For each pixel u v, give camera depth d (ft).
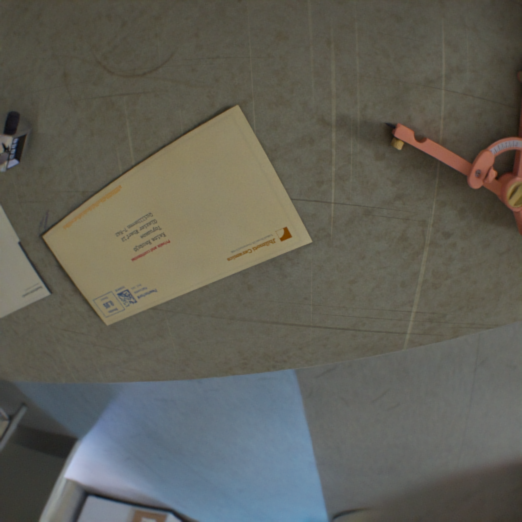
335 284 0.930
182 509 8.225
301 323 1.006
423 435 5.204
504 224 0.782
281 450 5.748
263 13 0.629
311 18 0.624
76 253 0.981
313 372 4.650
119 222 0.912
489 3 0.526
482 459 5.600
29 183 0.890
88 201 0.893
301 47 0.659
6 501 5.148
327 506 6.972
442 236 0.825
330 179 0.797
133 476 7.451
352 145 0.752
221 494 7.160
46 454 6.496
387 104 0.695
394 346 1.011
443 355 4.281
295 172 0.800
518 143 0.650
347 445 5.483
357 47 0.643
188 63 0.699
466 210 0.783
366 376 4.591
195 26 0.654
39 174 0.872
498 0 0.515
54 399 6.162
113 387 5.480
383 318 0.965
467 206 0.778
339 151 0.763
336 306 0.964
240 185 0.824
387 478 6.053
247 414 5.293
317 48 0.656
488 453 5.480
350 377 4.629
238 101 0.734
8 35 0.661
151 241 0.928
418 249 0.852
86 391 5.720
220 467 6.379
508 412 4.803
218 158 0.798
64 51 0.692
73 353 1.231
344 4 0.598
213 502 7.533
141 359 1.175
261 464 6.102
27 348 1.284
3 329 1.257
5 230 0.979
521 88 0.610
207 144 0.785
